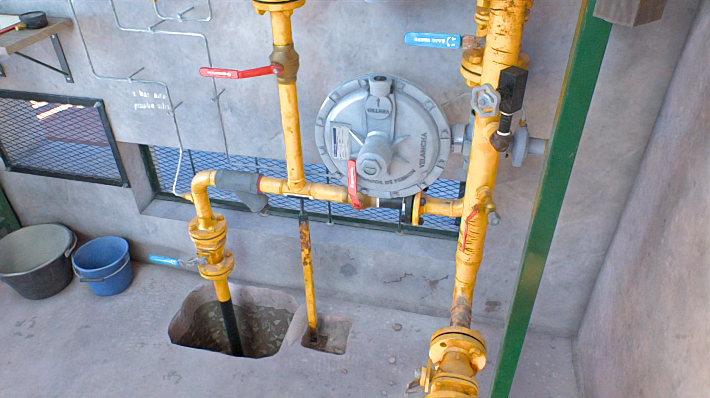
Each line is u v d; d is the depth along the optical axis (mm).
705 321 961
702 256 1005
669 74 1277
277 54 1273
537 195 883
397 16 1354
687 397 992
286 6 1172
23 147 1973
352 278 1974
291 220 2003
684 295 1059
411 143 1268
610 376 1442
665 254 1179
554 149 806
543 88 1373
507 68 864
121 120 1790
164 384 1737
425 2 1317
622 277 1448
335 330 2000
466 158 1318
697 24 1165
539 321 1870
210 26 1500
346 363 1792
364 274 1946
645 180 1366
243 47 1514
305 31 1439
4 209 2170
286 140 1424
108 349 1859
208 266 1799
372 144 1227
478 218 1115
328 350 1928
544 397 1672
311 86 1535
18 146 1978
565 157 809
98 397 1701
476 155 1033
